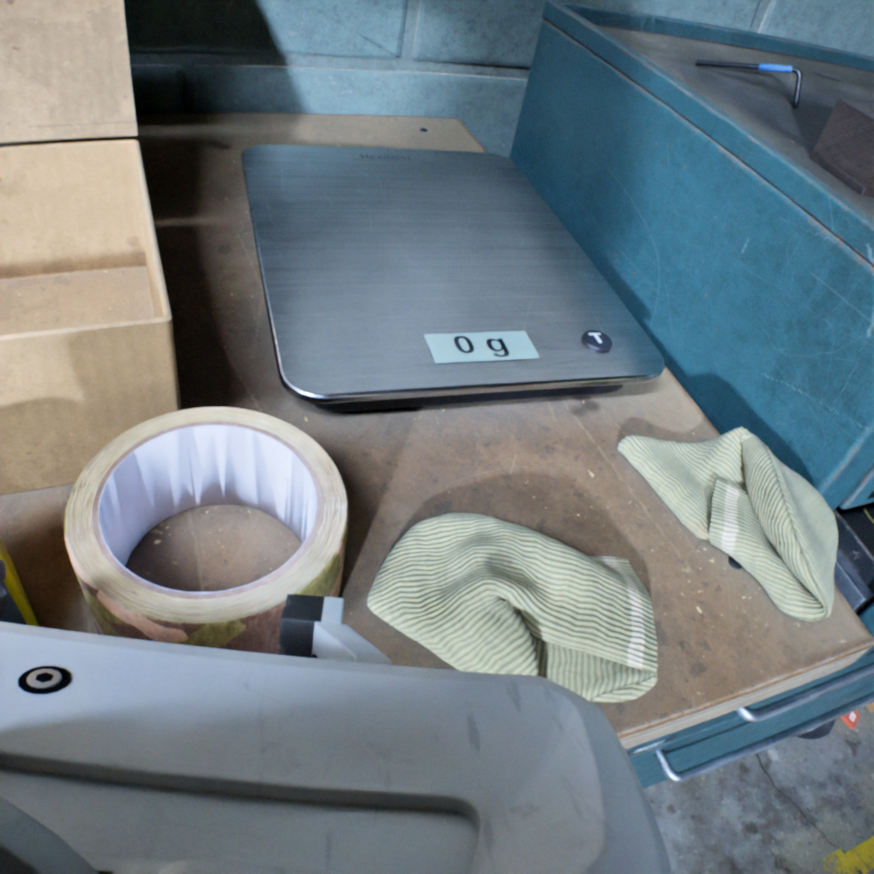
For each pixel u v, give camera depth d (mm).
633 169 511
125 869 75
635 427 396
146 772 93
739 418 442
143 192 332
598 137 546
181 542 296
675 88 456
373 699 119
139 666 117
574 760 104
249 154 503
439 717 116
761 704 769
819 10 732
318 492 262
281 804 94
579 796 95
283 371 341
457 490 342
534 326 402
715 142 432
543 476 358
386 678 126
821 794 1121
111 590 220
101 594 219
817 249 369
